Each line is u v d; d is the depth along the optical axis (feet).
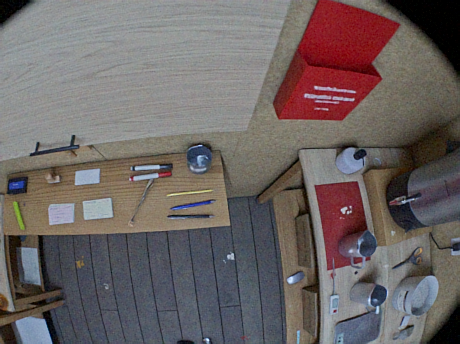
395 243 2.525
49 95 1.204
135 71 1.171
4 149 1.732
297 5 0.794
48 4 0.537
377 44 0.973
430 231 2.341
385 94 1.574
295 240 4.722
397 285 2.362
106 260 5.196
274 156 3.080
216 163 2.679
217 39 0.987
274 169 3.670
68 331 4.582
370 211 2.638
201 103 1.591
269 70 1.379
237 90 1.463
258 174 3.879
